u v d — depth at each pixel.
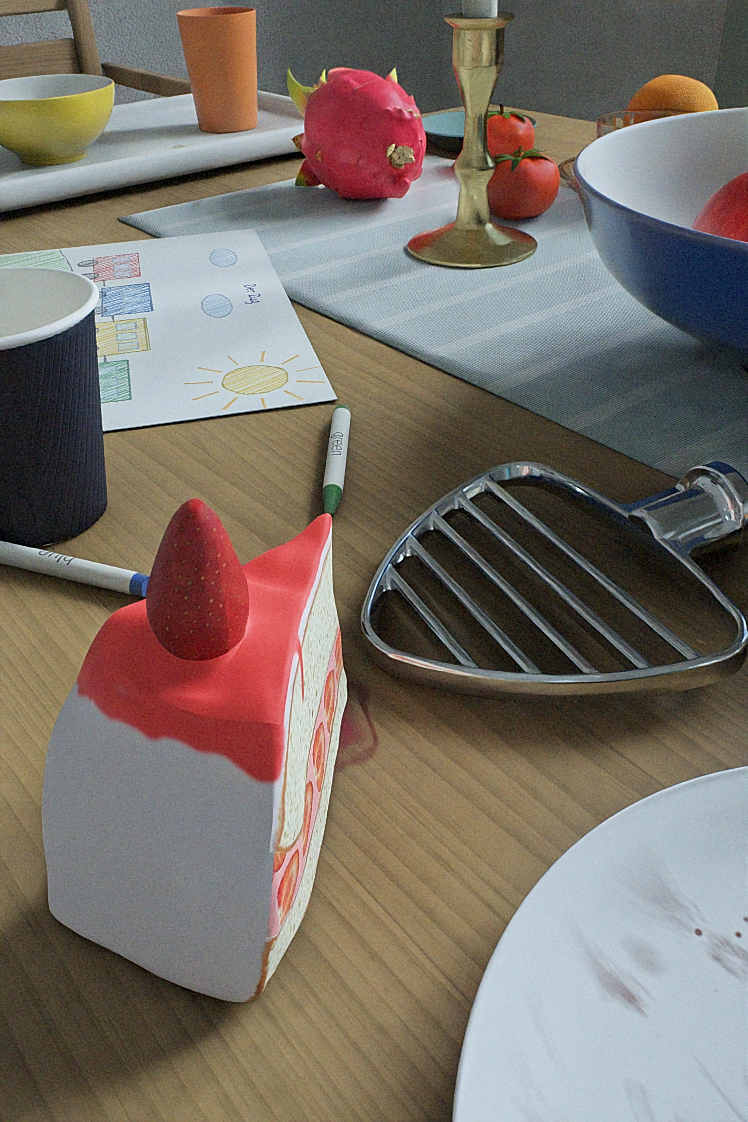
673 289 0.388
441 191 0.776
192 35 0.870
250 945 0.205
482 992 0.197
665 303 0.401
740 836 0.235
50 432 0.344
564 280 0.597
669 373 0.482
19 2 1.148
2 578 0.357
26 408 0.333
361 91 0.695
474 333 0.531
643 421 0.440
